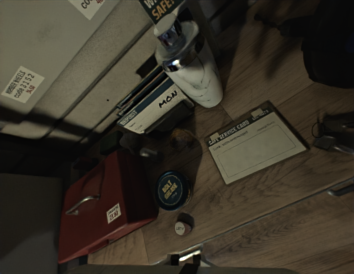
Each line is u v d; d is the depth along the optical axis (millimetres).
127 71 439
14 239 382
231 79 368
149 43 402
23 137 485
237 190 283
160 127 386
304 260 805
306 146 250
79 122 517
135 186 349
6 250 363
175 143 395
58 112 461
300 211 874
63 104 447
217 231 279
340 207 799
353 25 165
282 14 352
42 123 471
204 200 309
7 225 386
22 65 327
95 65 396
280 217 912
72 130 533
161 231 337
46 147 550
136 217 301
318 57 195
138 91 362
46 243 425
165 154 401
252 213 260
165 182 331
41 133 497
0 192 410
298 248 831
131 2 325
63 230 378
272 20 361
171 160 384
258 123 298
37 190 478
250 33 382
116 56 398
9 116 400
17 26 280
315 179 232
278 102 295
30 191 463
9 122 412
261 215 252
